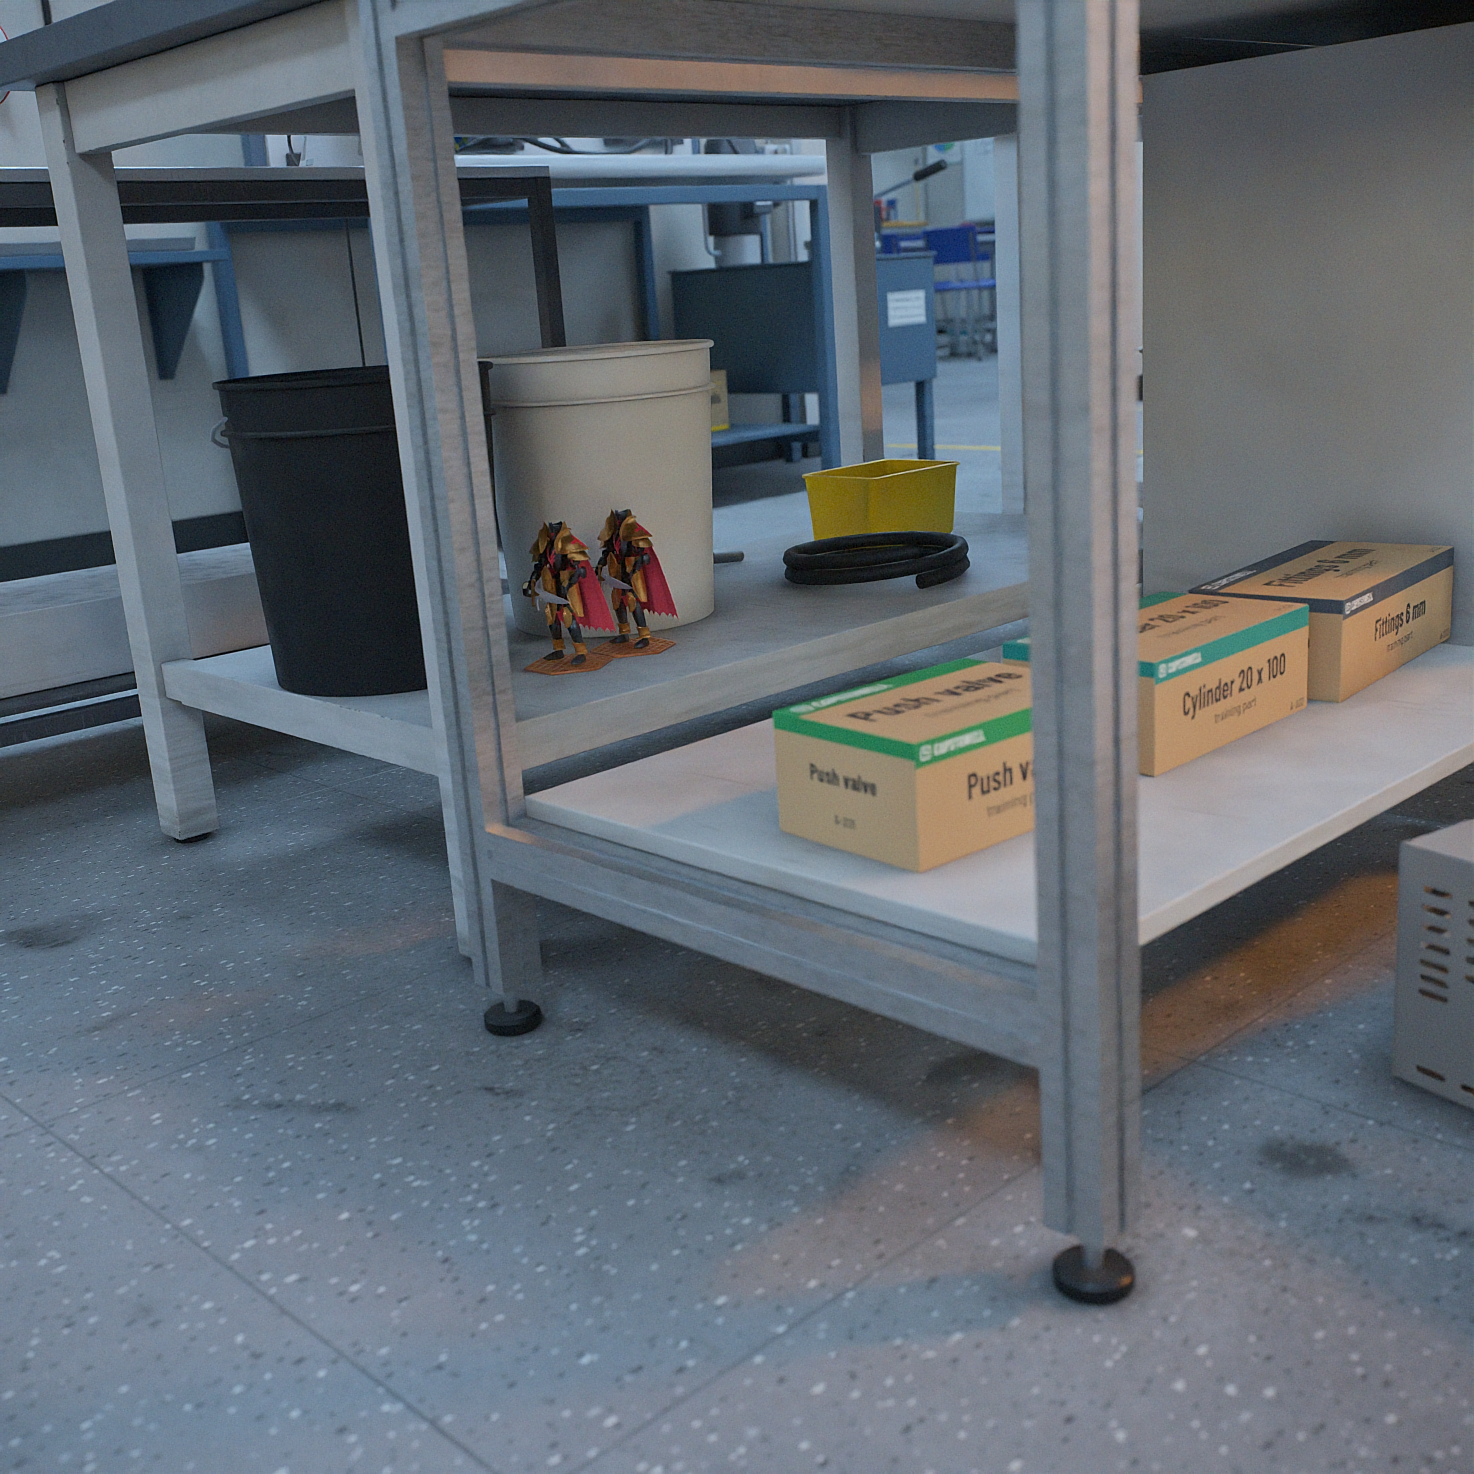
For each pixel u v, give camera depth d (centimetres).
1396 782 122.4
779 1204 109.5
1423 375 161.7
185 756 190.5
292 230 418.9
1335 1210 104.6
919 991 101.3
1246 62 167.3
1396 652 153.1
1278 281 170.0
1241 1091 120.0
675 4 133.0
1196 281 176.5
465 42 121.2
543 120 213.6
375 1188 115.0
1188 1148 112.9
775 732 118.8
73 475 395.8
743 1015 137.8
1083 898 90.1
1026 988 96.3
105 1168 120.5
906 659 259.0
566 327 488.7
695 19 134.7
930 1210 107.6
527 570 182.6
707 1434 88.3
